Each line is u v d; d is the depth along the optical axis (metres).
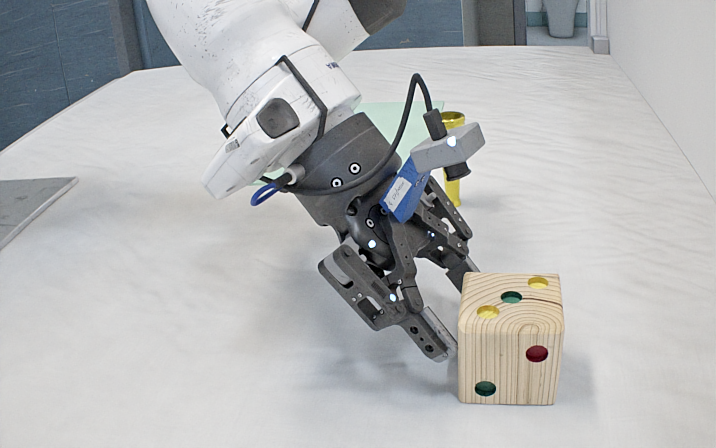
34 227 0.759
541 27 5.735
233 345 0.509
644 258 0.562
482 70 1.214
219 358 0.494
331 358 0.484
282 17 0.414
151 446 0.406
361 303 0.398
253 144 0.355
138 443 0.409
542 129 0.891
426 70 1.246
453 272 0.467
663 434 0.366
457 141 0.365
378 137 0.420
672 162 0.751
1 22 2.662
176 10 0.400
